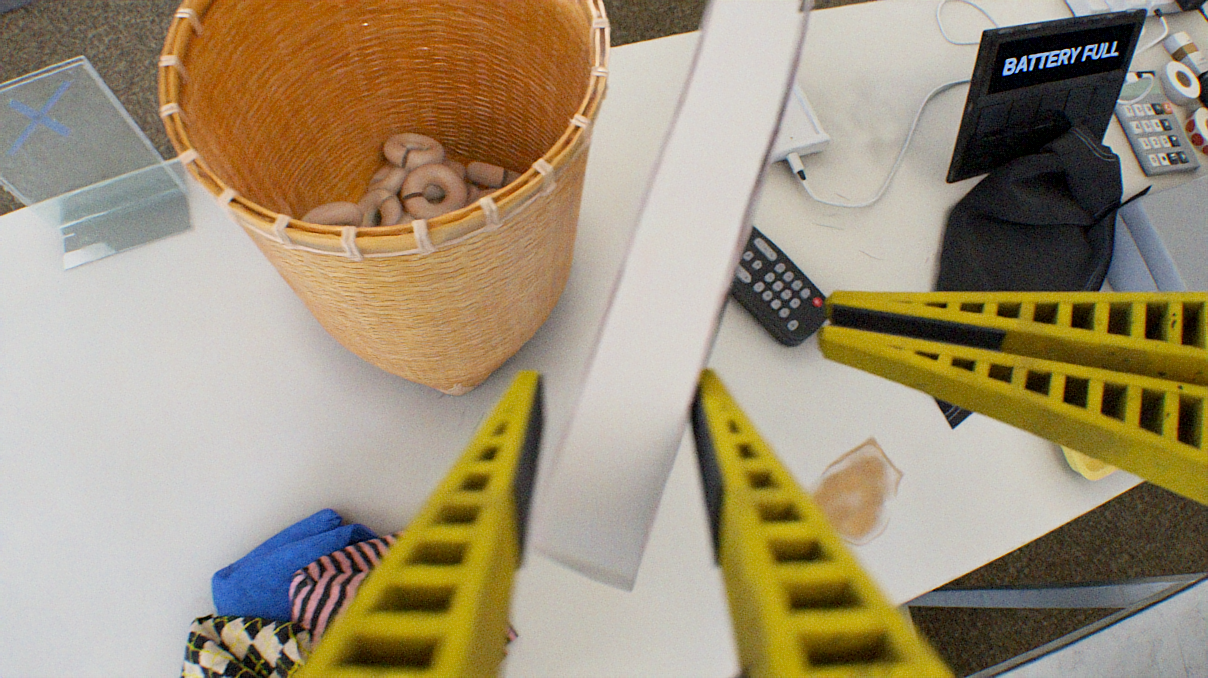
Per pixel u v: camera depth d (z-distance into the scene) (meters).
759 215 0.752
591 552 0.127
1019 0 0.900
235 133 0.484
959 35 0.864
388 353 0.556
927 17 0.868
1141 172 0.831
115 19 1.817
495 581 0.093
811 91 0.809
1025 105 0.711
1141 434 0.149
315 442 0.640
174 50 0.382
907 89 0.826
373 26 0.544
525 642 0.605
